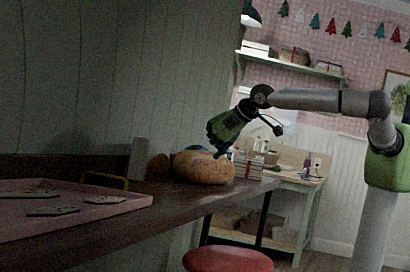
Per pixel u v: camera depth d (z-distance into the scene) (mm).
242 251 1471
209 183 1196
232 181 1364
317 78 3626
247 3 2994
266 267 1354
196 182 1183
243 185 1332
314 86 3633
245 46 3413
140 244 1266
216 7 1413
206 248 1411
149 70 1109
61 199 729
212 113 1574
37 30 828
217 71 1533
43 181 795
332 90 1007
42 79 842
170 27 1165
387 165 1485
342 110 1008
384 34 3601
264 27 3571
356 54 3613
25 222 601
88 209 694
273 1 3551
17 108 818
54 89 863
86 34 906
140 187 960
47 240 558
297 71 3580
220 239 3466
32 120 840
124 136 1066
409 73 3640
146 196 811
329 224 3763
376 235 1588
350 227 3770
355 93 1008
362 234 1605
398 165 1480
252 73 3609
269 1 3550
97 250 597
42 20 834
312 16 3571
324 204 3742
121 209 713
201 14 1321
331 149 3691
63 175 886
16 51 805
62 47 865
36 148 858
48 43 844
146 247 1305
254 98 988
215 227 3221
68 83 885
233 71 3517
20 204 676
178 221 822
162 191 969
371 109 1016
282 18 3567
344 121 3671
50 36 846
